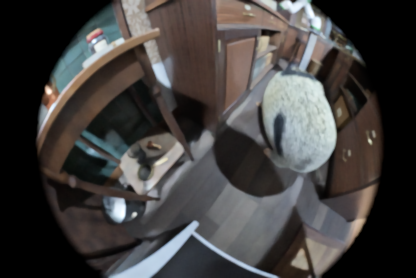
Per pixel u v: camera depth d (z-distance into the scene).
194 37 0.321
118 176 0.711
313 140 0.387
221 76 0.471
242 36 0.390
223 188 0.675
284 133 0.505
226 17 0.247
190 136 0.884
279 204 0.587
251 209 0.595
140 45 0.153
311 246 0.365
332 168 0.588
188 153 0.636
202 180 0.709
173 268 0.281
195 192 0.672
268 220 0.546
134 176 0.555
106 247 0.229
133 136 0.698
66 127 0.101
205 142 0.849
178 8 0.216
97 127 0.434
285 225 0.509
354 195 0.239
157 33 0.145
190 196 0.660
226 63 0.449
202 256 0.319
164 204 0.637
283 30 0.843
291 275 0.269
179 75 0.573
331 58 0.986
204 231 0.547
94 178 0.511
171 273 0.263
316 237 0.392
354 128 0.395
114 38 0.248
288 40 1.429
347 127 0.494
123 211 0.403
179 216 0.598
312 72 1.453
